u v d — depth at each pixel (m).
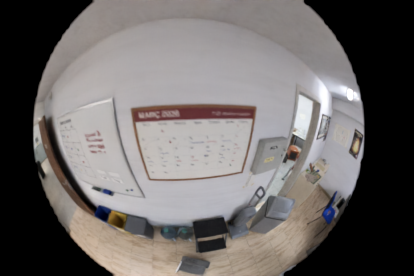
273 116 0.635
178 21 0.349
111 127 0.501
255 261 0.371
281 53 0.461
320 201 0.690
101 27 0.154
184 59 0.449
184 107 0.525
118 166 0.603
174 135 0.576
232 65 0.486
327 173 0.921
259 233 0.867
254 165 0.731
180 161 0.643
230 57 0.468
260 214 0.965
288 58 0.476
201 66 0.474
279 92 0.574
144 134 0.550
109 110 0.464
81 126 0.443
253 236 0.850
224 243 0.743
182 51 0.431
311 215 0.583
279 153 0.684
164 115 0.530
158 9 0.226
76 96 0.360
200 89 0.518
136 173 0.654
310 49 0.238
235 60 0.476
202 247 0.710
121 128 0.526
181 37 0.397
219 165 0.697
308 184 0.883
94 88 0.396
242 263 0.415
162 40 0.389
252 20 0.287
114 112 0.475
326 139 1.147
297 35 0.209
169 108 0.521
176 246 0.801
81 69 0.299
